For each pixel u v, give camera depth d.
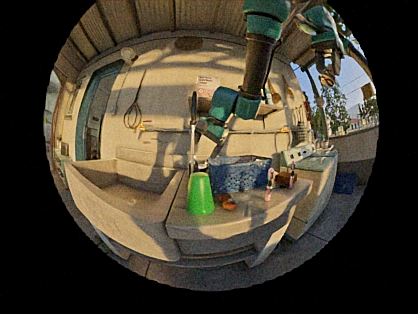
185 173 0.516
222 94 0.274
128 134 0.616
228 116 0.292
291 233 0.213
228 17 0.788
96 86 0.774
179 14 0.703
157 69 0.776
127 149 0.569
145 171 0.527
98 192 0.092
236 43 1.056
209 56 0.903
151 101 0.706
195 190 0.193
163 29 0.899
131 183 0.477
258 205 0.184
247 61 0.169
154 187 0.513
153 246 0.071
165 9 0.554
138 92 0.687
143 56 0.787
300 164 0.529
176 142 0.678
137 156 0.576
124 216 0.088
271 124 0.846
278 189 0.241
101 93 1.631
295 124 0.923
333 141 0.742
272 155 0.781
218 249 0.132
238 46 1.042
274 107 0.639
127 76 0.708
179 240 0.130
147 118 0.674
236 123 0.784
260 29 0.095
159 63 0.794
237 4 0.548
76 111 0.426
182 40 0.901
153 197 0.442
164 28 0.889
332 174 0.285
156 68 0.777
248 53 0.156
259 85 0.194
